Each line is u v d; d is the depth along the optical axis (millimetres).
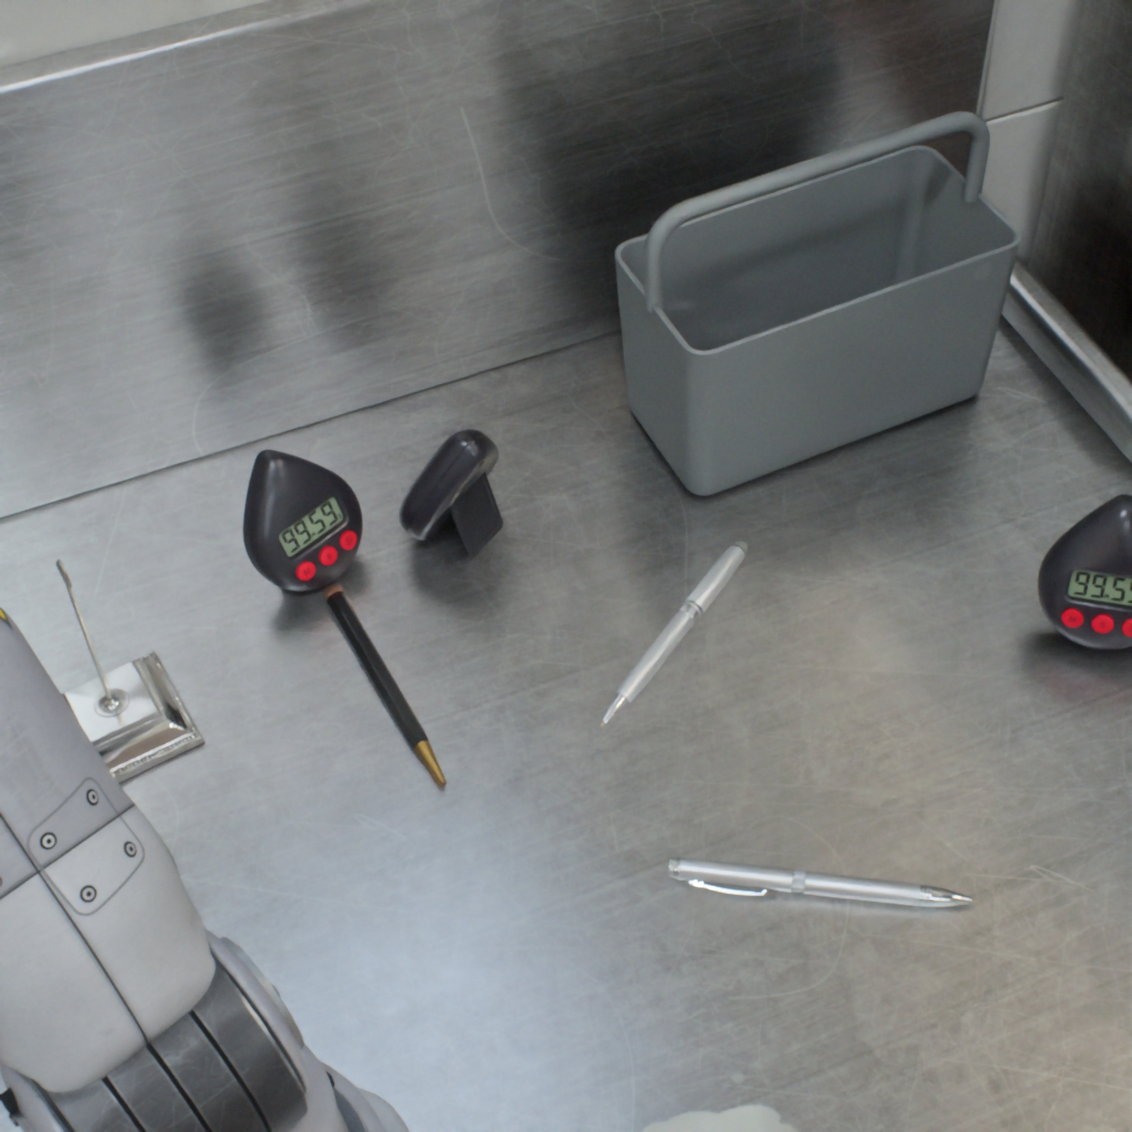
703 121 944
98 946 458
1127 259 1023
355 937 778
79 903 454
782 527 928
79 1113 474
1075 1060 724
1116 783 812
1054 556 842
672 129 940
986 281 907
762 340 862
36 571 932
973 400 984
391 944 775
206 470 976
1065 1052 727
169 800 831
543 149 916
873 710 846
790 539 922
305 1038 747
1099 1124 706
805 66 943
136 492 967
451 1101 725
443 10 833
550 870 796
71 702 846
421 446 981
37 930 450
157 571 928
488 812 818
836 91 965
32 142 801
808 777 822
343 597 897
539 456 971
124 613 909
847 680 859
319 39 819
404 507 894
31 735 451
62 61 788
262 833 816
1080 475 942
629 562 916
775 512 935
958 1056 728
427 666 877
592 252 981
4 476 936
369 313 951
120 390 924
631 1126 714
